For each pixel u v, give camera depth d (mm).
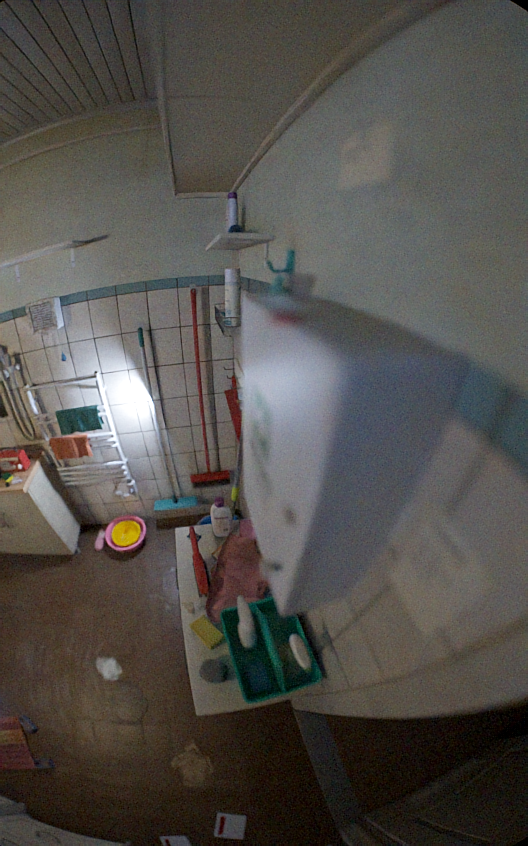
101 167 759
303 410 224
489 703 98
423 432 211
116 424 1523
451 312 191
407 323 250
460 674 147
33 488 1270
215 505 939
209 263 1178
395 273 248
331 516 242
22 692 680
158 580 1599
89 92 395
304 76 191
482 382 173
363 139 205
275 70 180
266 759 663
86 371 1303
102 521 1934
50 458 1516
